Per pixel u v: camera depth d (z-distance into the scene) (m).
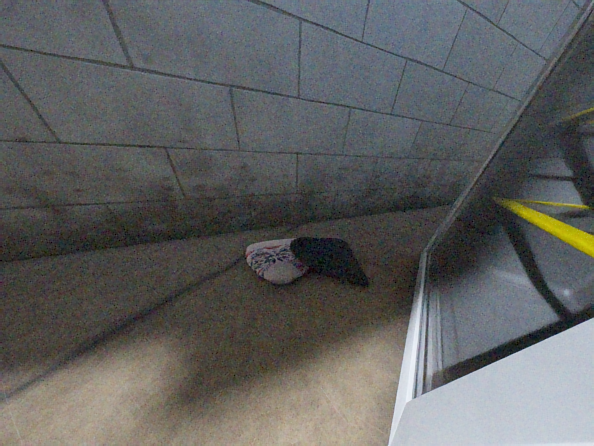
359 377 0.211
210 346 0.243
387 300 0.332
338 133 0.577
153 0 0.305
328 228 0.696
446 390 0.116
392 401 0.190
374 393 0.196
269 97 0.449
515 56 0.677
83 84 0.327
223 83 0.400
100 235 0.479
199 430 0.167
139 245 0.528
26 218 0.402
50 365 0.217
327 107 0.517
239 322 0.280
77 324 0.272
